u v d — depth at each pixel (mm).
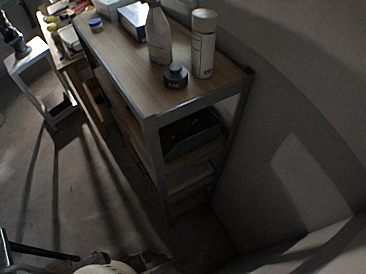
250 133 723
